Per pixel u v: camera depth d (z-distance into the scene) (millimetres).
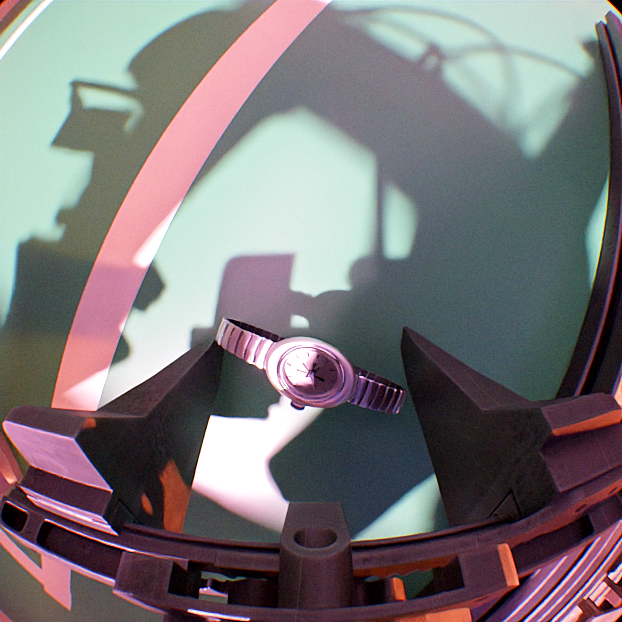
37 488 50
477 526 54
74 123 140
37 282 139
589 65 127
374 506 132
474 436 74
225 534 135
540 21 129
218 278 135
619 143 116
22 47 146
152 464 74
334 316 134
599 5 123
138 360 137
